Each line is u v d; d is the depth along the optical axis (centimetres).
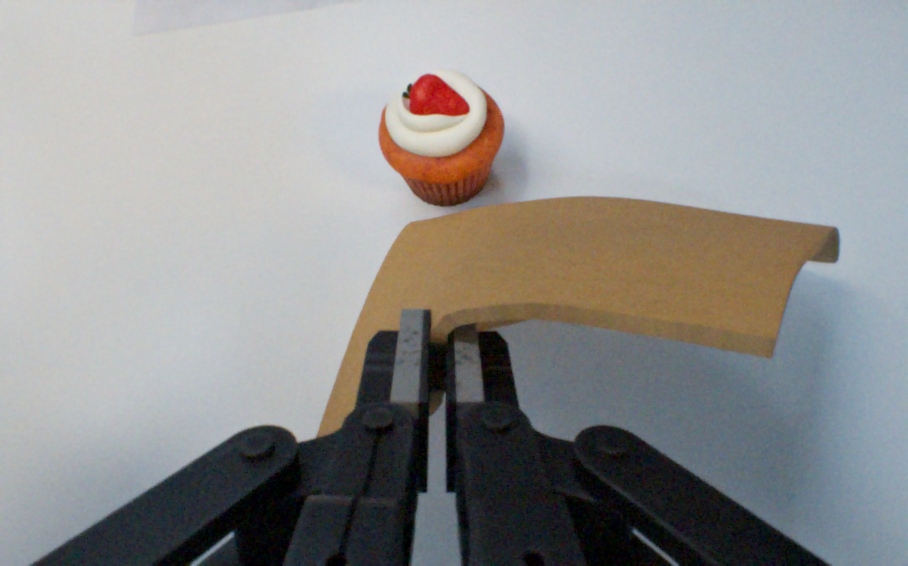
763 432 30.5
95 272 37.9
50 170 41.7
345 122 41.4
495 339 13.1
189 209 39.4
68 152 42.3
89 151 42.2
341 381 26.7
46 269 38.3
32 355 35.8
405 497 8.7
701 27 42.3
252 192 39.6
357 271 36.4
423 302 17.2
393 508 7.6
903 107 38.0
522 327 33.9
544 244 14.5
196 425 33.1
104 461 32.7
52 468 32.8
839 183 36.2
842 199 35.7
